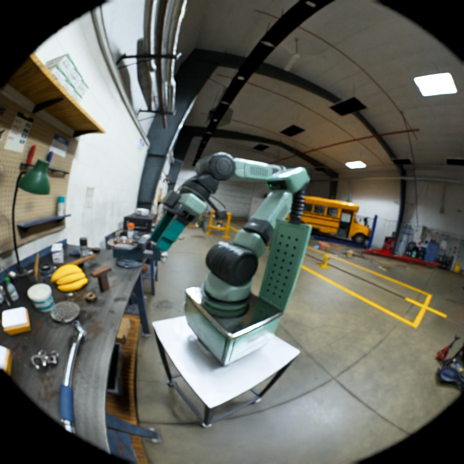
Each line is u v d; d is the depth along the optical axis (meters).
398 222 8.016
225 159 0.339
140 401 0.387
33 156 0.307
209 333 0.382
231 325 0.359
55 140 0.440
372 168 10.119
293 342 1.315
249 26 1.427
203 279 2.577
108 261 0.800
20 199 0.292
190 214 0.313
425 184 6.297
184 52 1.961
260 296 0.512
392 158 6.547
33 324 0.138
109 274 0.665
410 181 7.413
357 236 8.762
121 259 0.810
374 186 10.417
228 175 0.357
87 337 0.253
